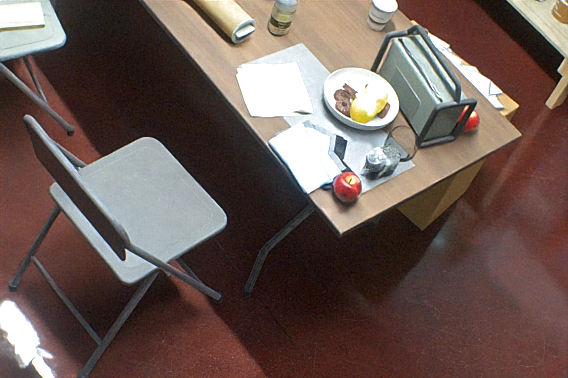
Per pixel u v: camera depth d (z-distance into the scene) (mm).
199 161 3301
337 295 3101
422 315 3138
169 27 2605
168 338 2840
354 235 3276
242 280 3042
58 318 2779
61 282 2859
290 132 2424
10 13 2870
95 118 3300
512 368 3095
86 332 2776
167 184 2636
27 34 2856
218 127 3423
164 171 2662
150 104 3408
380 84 2518
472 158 2593
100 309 2838
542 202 3624
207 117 3439
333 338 2993
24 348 2685
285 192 3315
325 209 2342
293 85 2568
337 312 3059
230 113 3481
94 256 2950
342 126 2532
